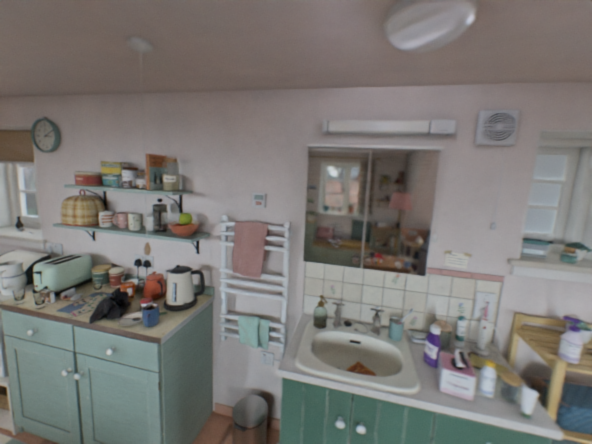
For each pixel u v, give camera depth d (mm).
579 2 664
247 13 777
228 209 1637
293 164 1506
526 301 1321
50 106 1853
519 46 889
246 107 1527
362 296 1502
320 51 994
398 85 1315
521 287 1319
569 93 1177
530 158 1241
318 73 1210
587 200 1389
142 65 1215
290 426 1176
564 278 1257
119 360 1347
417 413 1034
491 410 977
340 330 1416
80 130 1820
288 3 723
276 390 1723
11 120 1953
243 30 872
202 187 1659
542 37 829
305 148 1479
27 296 1600
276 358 1693
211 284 1735
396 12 697
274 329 1669
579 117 1179
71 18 850
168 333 1315
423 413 1028
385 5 712
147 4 757
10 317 1499
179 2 741
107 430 1445
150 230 1669
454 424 1006
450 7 646
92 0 751
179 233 1544
